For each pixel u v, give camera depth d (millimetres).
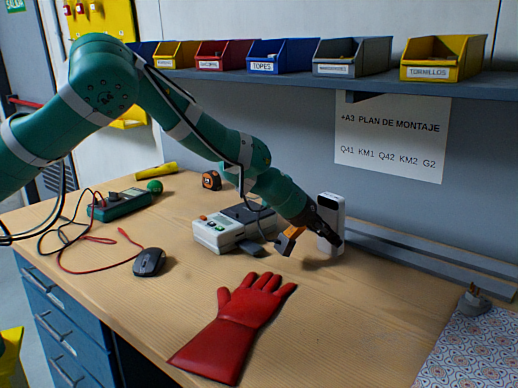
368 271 945
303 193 897
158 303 868
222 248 1036
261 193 846
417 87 748
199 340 747
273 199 855
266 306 822
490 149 905
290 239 938
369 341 739
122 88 556
